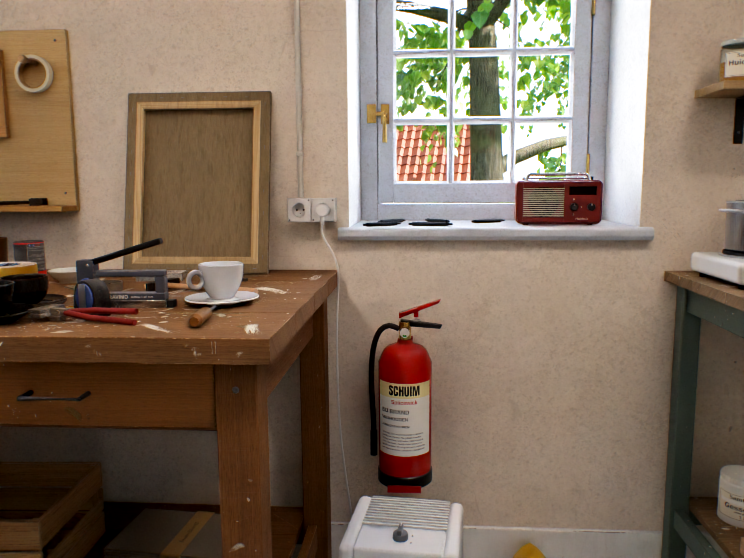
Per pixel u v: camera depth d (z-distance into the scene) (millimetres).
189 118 1811
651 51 1719
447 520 1395
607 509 1899
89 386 1086
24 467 1757
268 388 1262
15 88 1828
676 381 1766
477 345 1858
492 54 2114
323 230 1843
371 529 1358
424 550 1279
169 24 1793
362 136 2164
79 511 1779
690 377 1750
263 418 1099
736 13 1692
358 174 2102
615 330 1826
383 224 1881
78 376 1085
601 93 2094
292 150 1818
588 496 1898
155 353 1027
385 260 1843
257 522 1087
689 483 1790
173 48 1802
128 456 1978
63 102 1824
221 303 1255
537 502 1911
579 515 1907
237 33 1784
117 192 1868
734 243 1538
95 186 1870
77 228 1891
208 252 1786
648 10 1718
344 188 1823
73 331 1071
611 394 1852
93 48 1817
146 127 1818
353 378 1897
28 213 1895
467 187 2166
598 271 1807
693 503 1800
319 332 1776
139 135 1800
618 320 1822
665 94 1731
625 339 1827
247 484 1078
